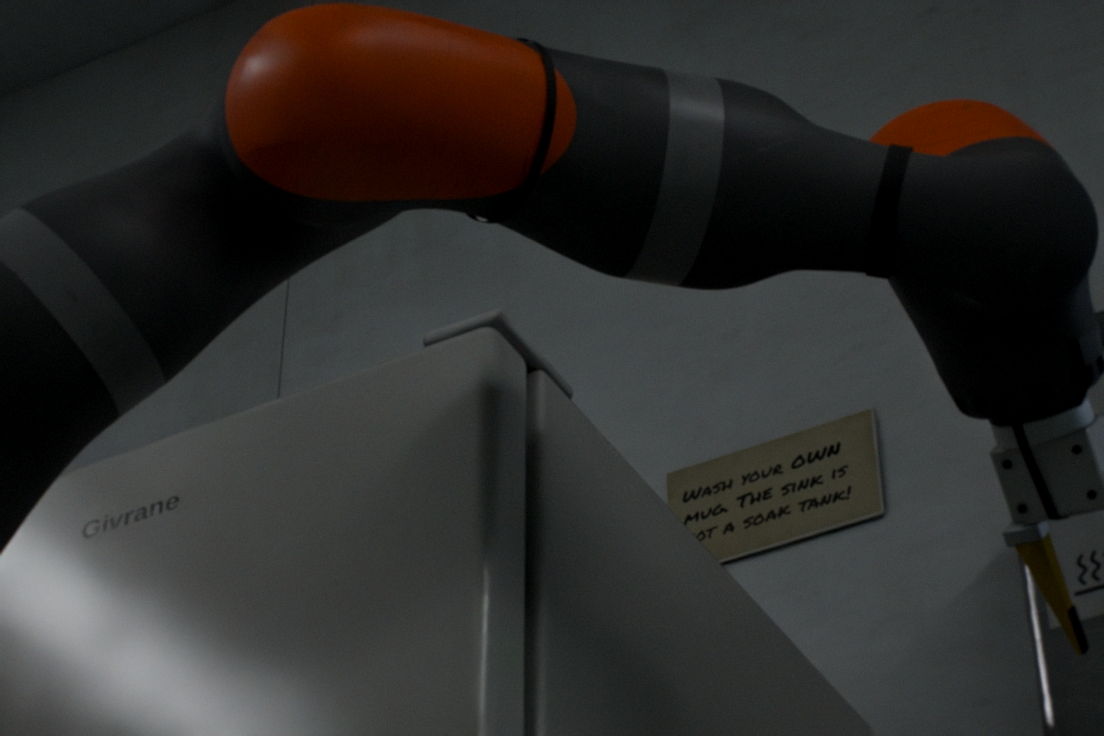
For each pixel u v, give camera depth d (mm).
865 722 2179
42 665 1795
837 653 2297
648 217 1615
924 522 2337
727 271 1646
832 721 2108
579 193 1596
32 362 1515
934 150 1670
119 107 3342
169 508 1829
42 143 3377
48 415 1528
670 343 2622
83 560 1841
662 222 1618
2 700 1793
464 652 1619
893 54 2721
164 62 3355
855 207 1613
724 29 2872
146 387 1567
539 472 1776
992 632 2232
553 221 1606
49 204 1556
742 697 1954
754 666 1997
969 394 1701
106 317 1526
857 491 2387
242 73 1574
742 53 2834
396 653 1646
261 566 1751
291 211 1610
